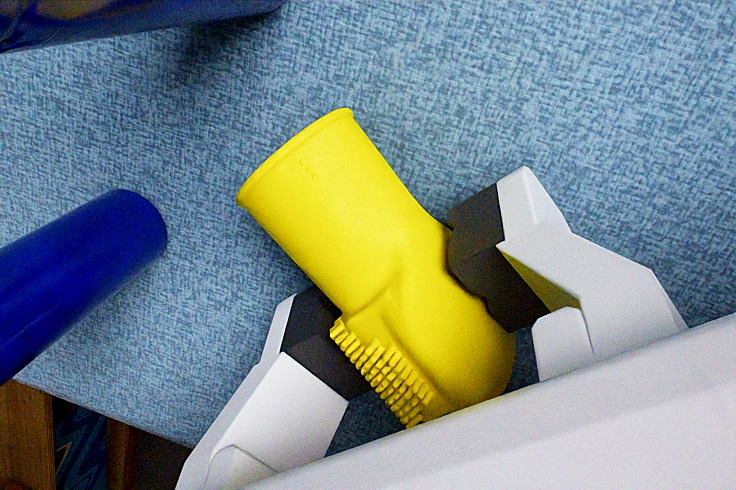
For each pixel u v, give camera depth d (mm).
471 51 91
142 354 139
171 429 149
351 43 95
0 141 121
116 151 116
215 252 121
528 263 69
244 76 102
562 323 59
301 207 83
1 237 134
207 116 107
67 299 93
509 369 90
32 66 112
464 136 97
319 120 83
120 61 107
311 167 82
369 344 85
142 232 112
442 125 98
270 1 87
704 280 99
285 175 82
